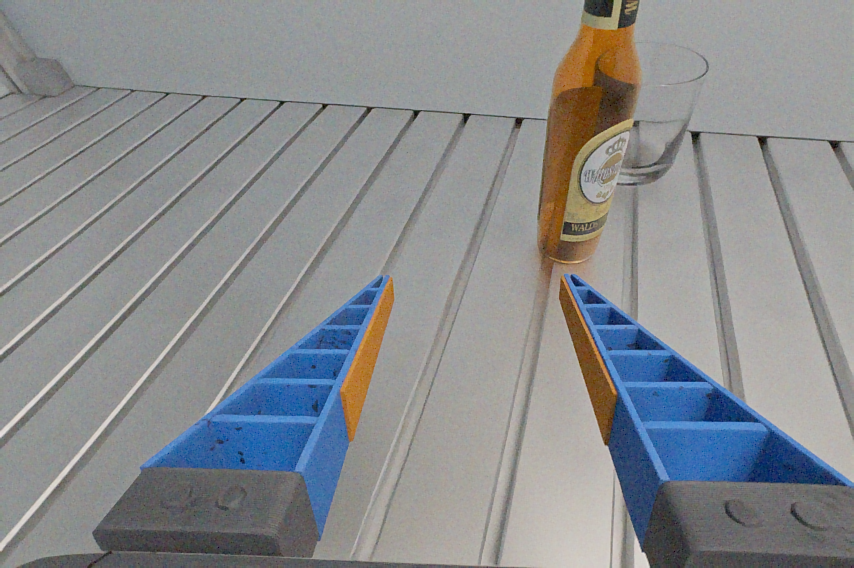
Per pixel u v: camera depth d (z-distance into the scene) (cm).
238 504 7.4
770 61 39.7
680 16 39.1
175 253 38.3
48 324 33.7
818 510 6.8
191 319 33.2
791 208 37.0
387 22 46.4
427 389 29.3
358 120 52.8
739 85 41.7
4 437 28.1
